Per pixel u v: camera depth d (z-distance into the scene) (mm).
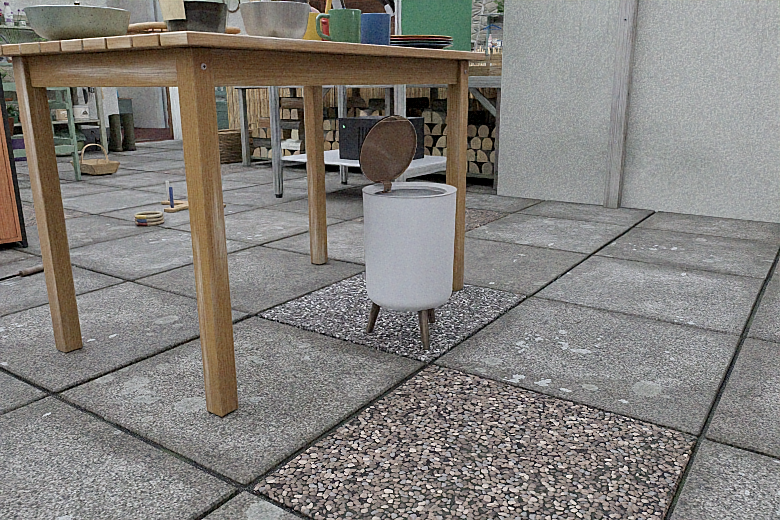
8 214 2624
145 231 2979
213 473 1143
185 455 1188
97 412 1344
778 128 3003
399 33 3086
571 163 3594
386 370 1526
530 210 3404
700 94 3156
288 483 1096
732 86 3071
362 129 3579
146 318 1871
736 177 3146
